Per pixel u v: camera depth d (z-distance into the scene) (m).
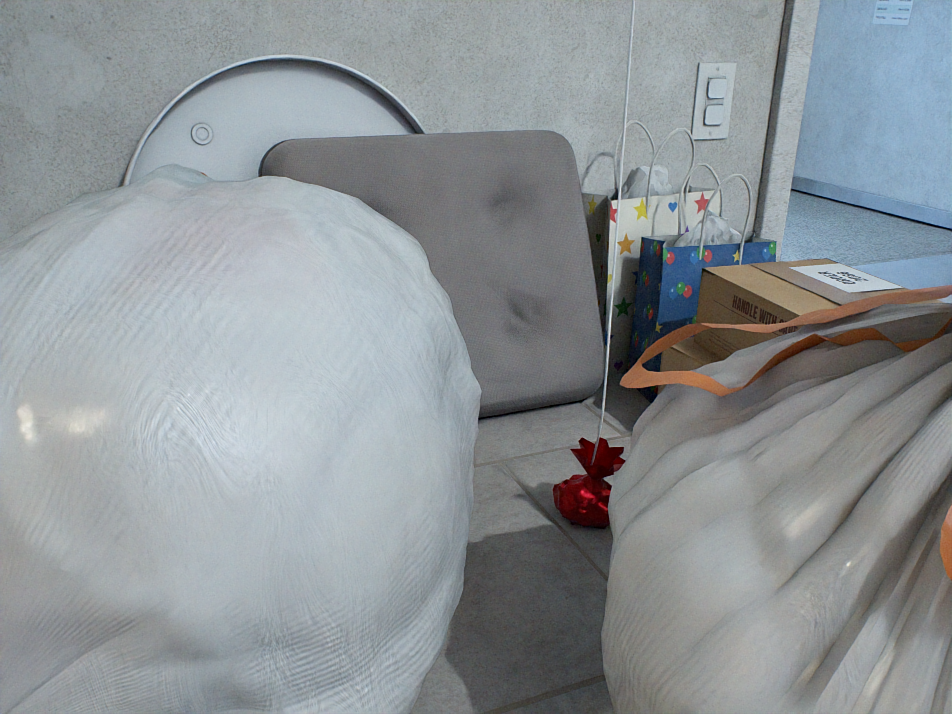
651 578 0.475
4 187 0.951
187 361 0.413
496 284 1.027
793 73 1.295
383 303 0.523
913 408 0.400
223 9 0.974
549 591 0.733
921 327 0.423
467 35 1.097
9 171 0.947
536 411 1.076
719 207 1.187
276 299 0.460
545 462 0.950
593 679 0.636
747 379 0.501
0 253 0.498
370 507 0.453
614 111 1.221
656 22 1.197
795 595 0.410
